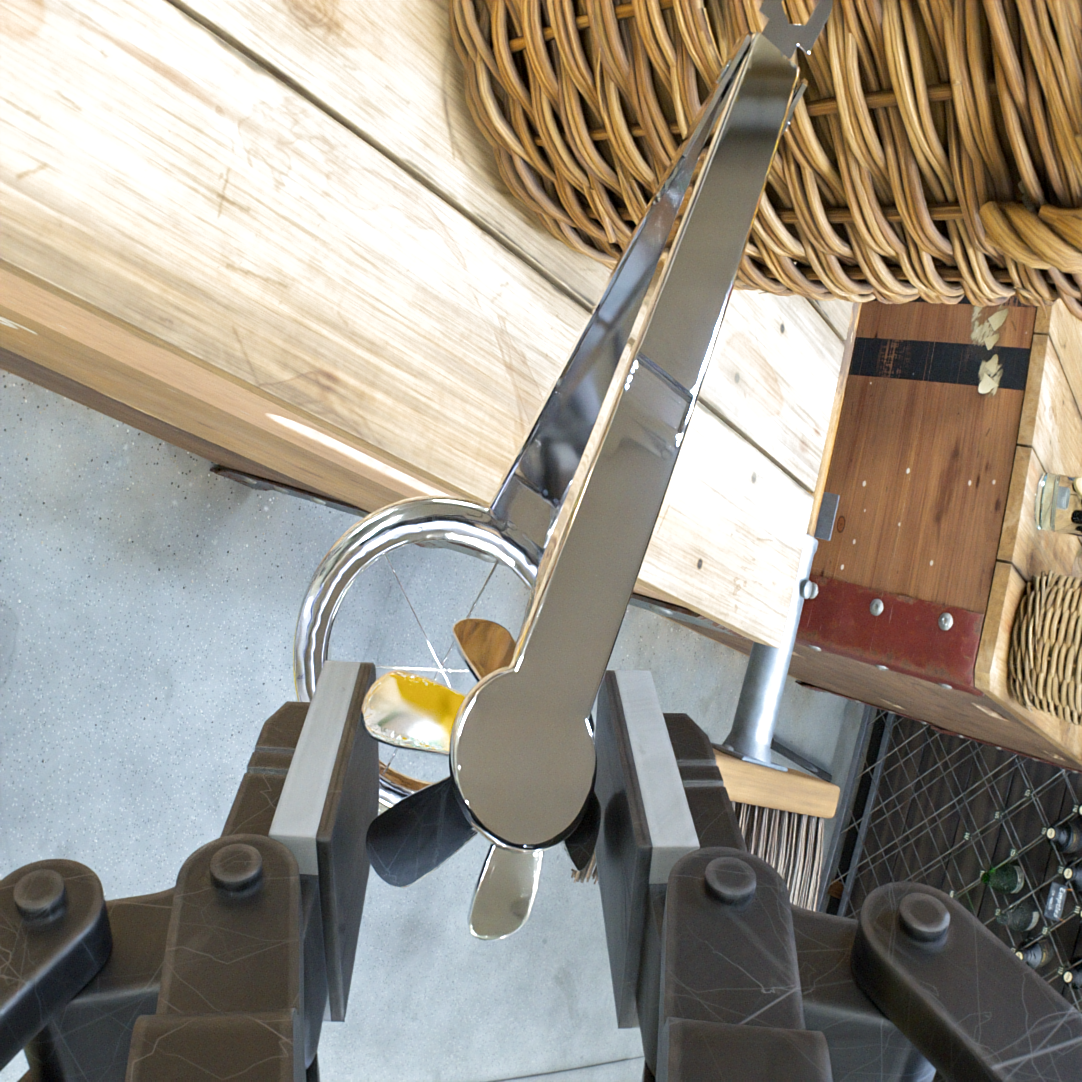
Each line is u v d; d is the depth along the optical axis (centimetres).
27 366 77.3
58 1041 7.1
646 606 67.8
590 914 190.6
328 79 33.9
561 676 10.3
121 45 28.1
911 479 114.1
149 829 119.3
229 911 7.6
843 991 7.7
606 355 17.1
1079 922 217.2
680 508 52.9
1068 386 113.4
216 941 7.2
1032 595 103.7
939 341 115.2
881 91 24.3
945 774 256.6
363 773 11.2
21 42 25.7
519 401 43.1
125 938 7.8
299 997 6.9
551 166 36.9
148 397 57.5
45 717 107.4
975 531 106.2
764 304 56.6
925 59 23.3
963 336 112.8
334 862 9.0
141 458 113.1
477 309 40.7
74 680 109.8
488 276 40.9
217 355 32.4
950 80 22.1
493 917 10.5
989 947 7.4
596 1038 198.8
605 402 12.1
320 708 10.9
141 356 38.8
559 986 186.6
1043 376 103.6
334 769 9.8
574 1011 191.5
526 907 10.6
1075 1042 6.3
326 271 35.1
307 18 32.9
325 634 17.8
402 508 17.3
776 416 59.1
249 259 32.8
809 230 29.6
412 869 10.2
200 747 123.8
